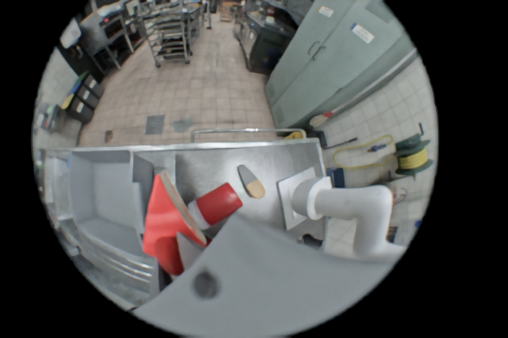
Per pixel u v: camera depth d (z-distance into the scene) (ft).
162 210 0.190
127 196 0.665
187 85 4.690
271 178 1.039
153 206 0.179
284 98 3.826
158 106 4.048
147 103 3.977
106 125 3.115
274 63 5.198
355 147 2.190
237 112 4.695
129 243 0.343
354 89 1.457
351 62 1.085
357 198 0.357
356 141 2.152
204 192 0.879
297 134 3.964
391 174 0.826
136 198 0.429
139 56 4.945
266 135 4.613
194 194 0.854
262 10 3.880
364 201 0.295
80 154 0.378
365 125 1.793
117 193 0.634
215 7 10.385
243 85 5.349
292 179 1.032
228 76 5.387
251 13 3.969
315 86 2.307
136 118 3.649
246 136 4.404
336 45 1.241
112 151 0.479
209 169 0.955
